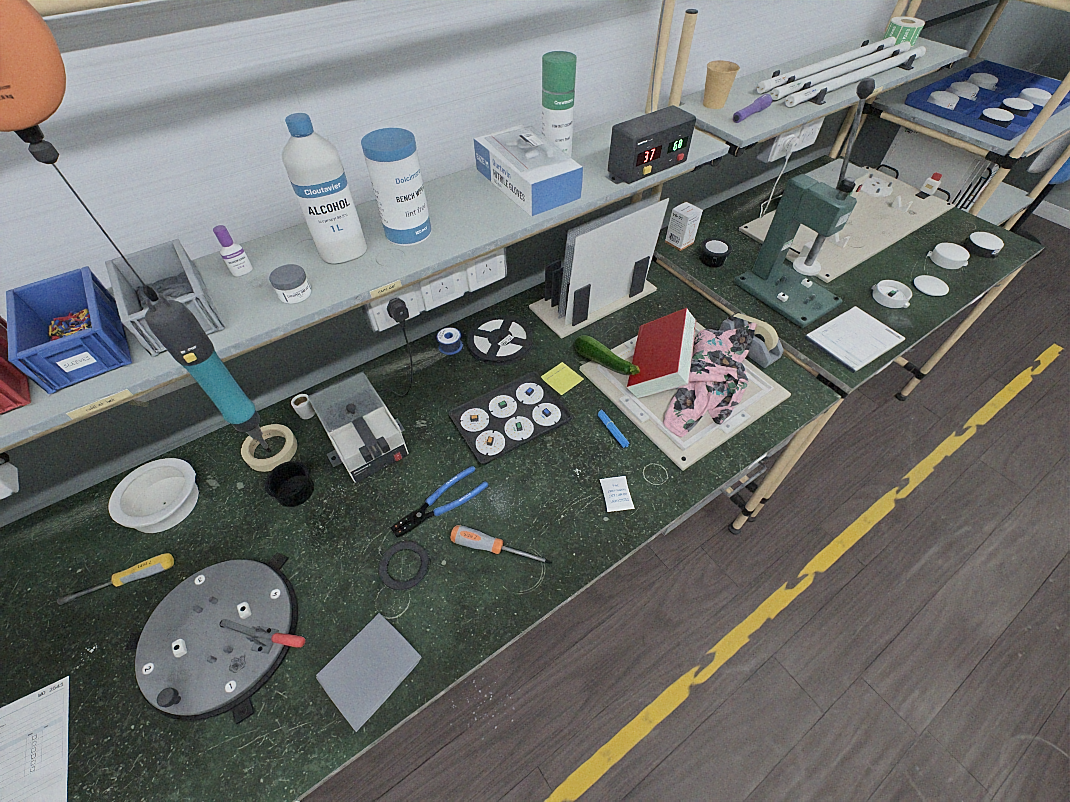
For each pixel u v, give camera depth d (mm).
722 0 1252
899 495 1878
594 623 1605
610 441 1134
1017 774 1361
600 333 1348
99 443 1062
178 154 824
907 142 1902
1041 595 1652
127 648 868
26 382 708
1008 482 1910
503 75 1053
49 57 355
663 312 1398
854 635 1579
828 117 1871
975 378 2232
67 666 856
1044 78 1878
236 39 774
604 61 1171
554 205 989
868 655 1544
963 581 1681
